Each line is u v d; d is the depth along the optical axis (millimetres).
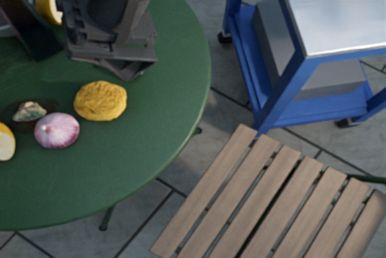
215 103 1386
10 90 638
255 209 811
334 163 1311
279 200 816
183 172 1306
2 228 566
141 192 1284
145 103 628
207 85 638
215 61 1440
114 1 390
